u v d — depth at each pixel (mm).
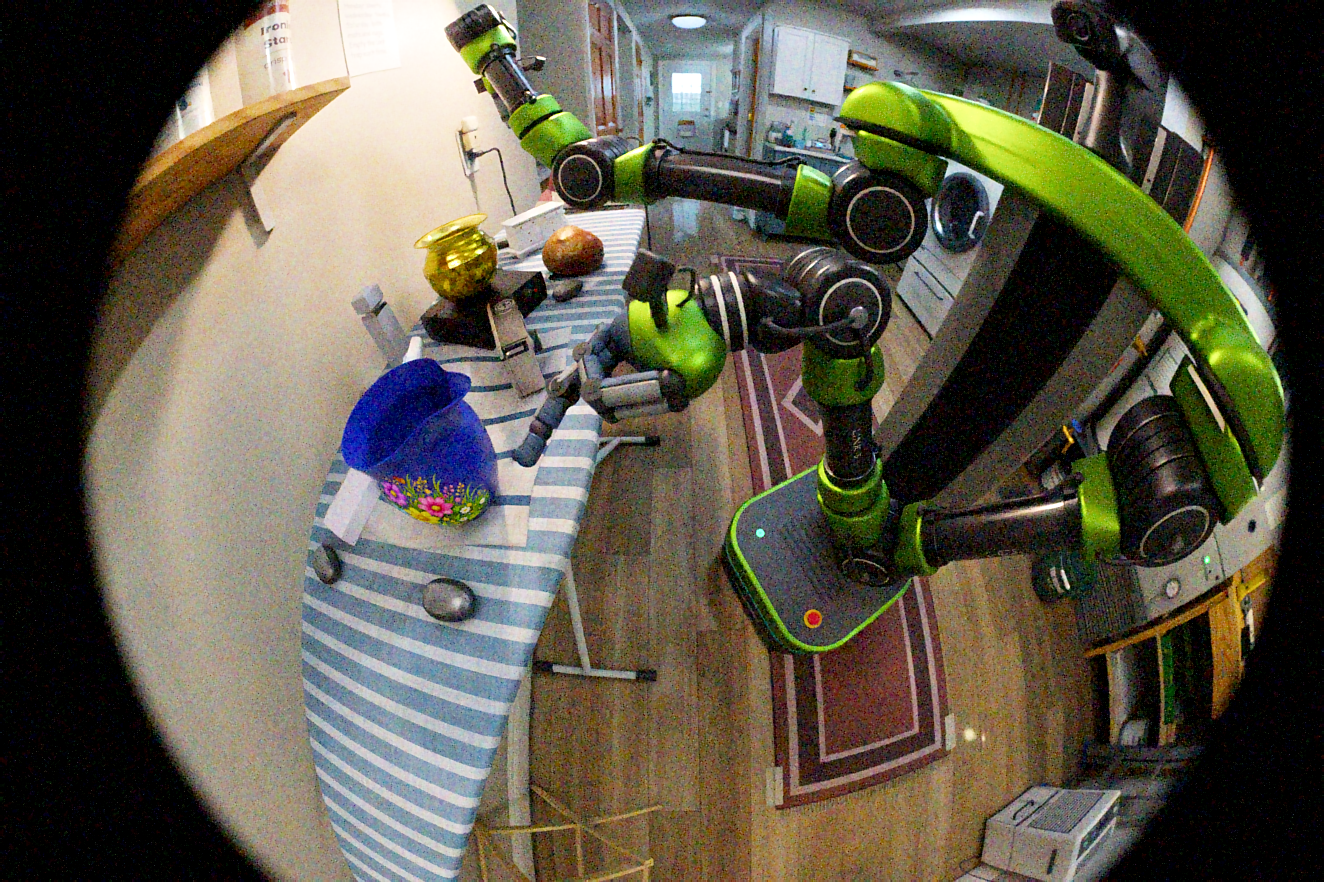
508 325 300
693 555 1105
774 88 1630
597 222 651
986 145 160
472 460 208
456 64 326
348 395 341
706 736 759
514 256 563
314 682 137
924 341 1862
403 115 280
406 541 237
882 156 225
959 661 809
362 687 153
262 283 158
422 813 99
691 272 172
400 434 226
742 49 2067
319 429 286
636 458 1327
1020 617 852
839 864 423
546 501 270
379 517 248
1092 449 834
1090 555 144
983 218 1120
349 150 213
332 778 83
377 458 198
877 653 874
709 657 908
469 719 161
